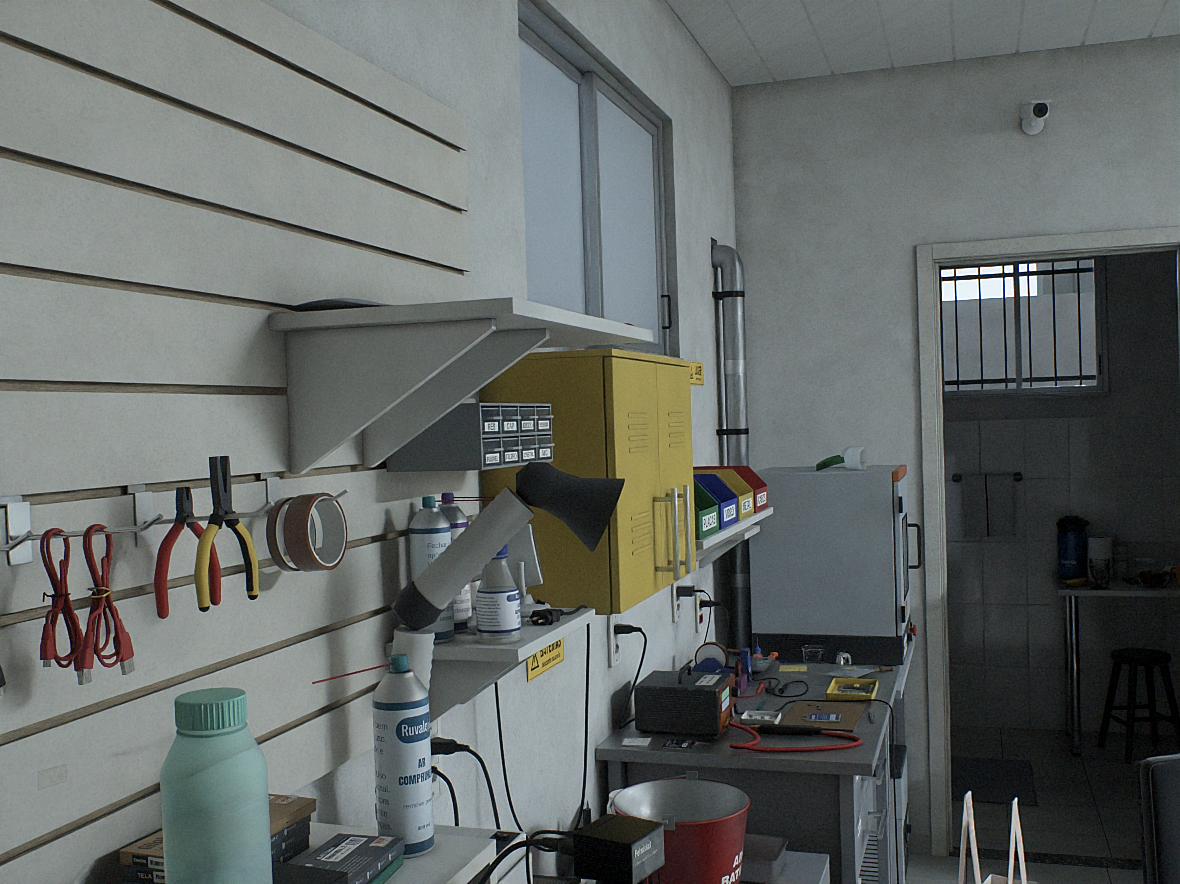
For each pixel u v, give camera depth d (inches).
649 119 127.30
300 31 56.65
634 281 121.78
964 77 154.77
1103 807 175.72
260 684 52.23
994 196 154.09
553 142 102.46
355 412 53.76
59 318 41.17
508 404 65.91
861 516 138.28
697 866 76.84
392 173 65.46
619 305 116.38
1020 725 220.30
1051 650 218.15
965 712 223.39
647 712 102.93
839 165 160.26
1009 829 167.99
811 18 136.85
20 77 39.64
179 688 46.90
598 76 110.67
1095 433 214.57
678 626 128.18
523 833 60.39
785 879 88.32
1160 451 211.22
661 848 42.52
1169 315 210.06
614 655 104.20
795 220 162.39
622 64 112.65
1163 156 147.53
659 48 126.52
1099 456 214.48
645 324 125.47
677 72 134.18
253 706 51.67
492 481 77.69
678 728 102.09
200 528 44.98
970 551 222.20
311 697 56.20
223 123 51.43
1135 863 153.43
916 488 158.45
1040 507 218.00
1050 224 152.03
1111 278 212.90
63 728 40.84
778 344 163.69
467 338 51.88
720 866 77.51
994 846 161.60
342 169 61.21
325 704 57.39
